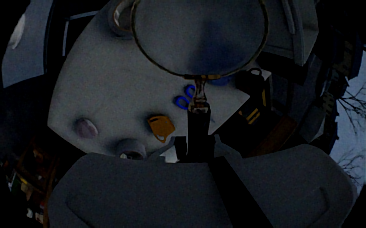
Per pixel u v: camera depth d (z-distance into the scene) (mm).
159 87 295
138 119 321
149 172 54
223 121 463
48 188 326
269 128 635
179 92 324
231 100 416
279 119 608
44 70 105
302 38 115
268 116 685
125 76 245
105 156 67
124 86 257
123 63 226
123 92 264
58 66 168
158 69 268
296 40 135
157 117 308
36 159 404
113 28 144
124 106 284
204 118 84
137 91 278
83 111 236
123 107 284
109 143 324
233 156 69
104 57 198
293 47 159
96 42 169
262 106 756
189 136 97
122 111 289
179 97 322
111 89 246
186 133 422
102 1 256
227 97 400
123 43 201
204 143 98
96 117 263
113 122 294
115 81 241
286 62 240
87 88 214
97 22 141
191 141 97
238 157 67
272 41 217
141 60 240
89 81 208
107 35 173
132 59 230
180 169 55
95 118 263
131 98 281
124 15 162
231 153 72
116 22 145
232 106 436
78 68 177
